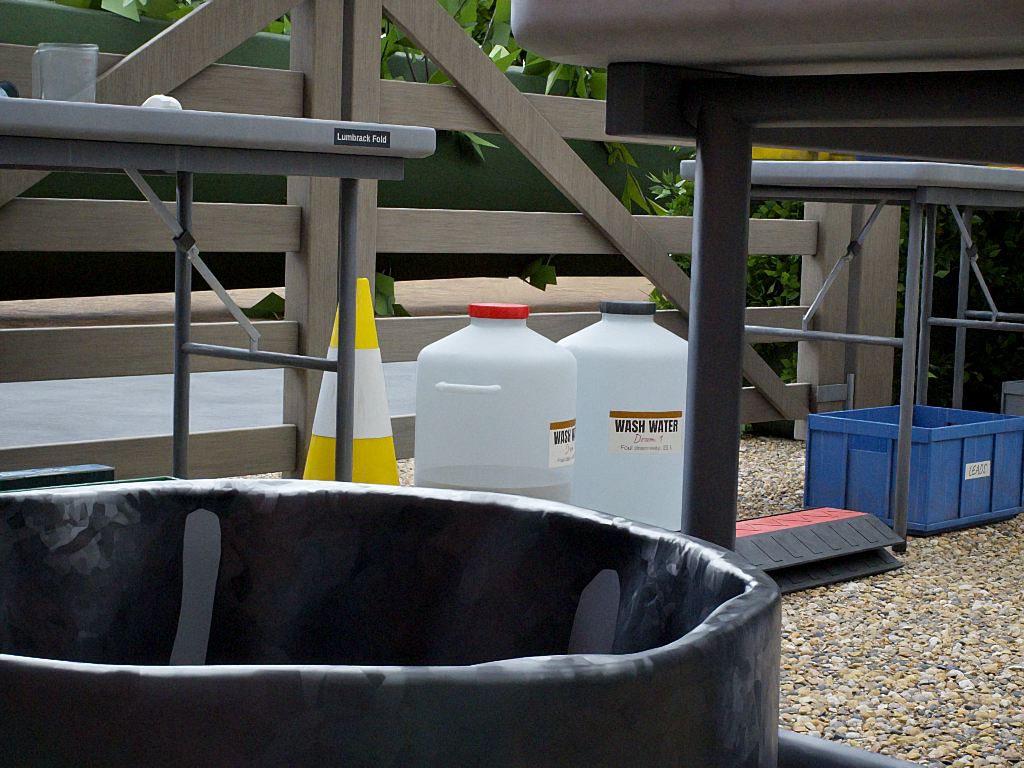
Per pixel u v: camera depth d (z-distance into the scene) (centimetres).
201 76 318.9
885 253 472.3
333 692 49.9
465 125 365.8
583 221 393.5
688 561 72.9
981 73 73.1
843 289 462.6
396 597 84.6
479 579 82.5
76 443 307.3
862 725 235.6
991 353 537.8
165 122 225.5
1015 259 551.9
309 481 85.8
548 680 52.7
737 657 59.1
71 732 49.9
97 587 80.7
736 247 81.9
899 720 238.1
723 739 58.3
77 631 80.1
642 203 1145.9
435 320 364.5
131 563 81.8
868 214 465.0
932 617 301.5
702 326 82.2
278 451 338.6
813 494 392.3
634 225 402.6
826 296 457.4
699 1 72.4
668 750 55.8
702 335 82.3
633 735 54.8
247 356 278.3
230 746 49.4
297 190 338.2
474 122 367.5
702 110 81.8
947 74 74.1
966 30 65.4
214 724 49.5
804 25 69.3
